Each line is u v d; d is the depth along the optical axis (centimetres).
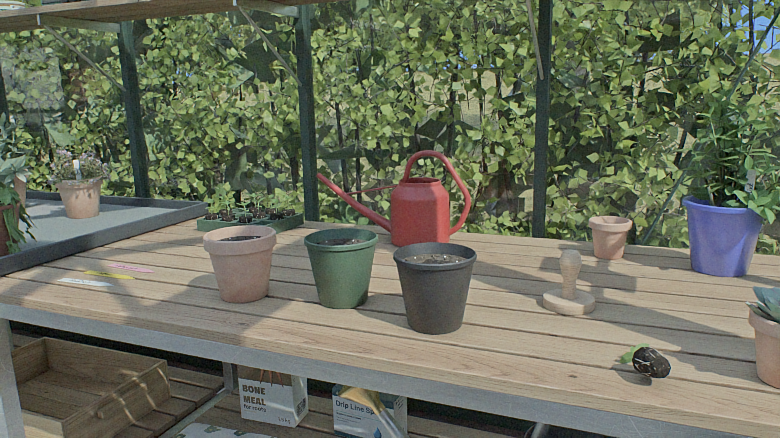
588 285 93.9
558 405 62.1
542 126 124.7
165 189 287.7
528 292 90.8
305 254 115.0
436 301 73.8
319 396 159.6
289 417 140.8
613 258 106.7
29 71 289.5
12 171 153.7
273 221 132.6
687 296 88.4
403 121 258.8
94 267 109.4
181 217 145.6
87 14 144.4
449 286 73.2
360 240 90.6
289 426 141.4
